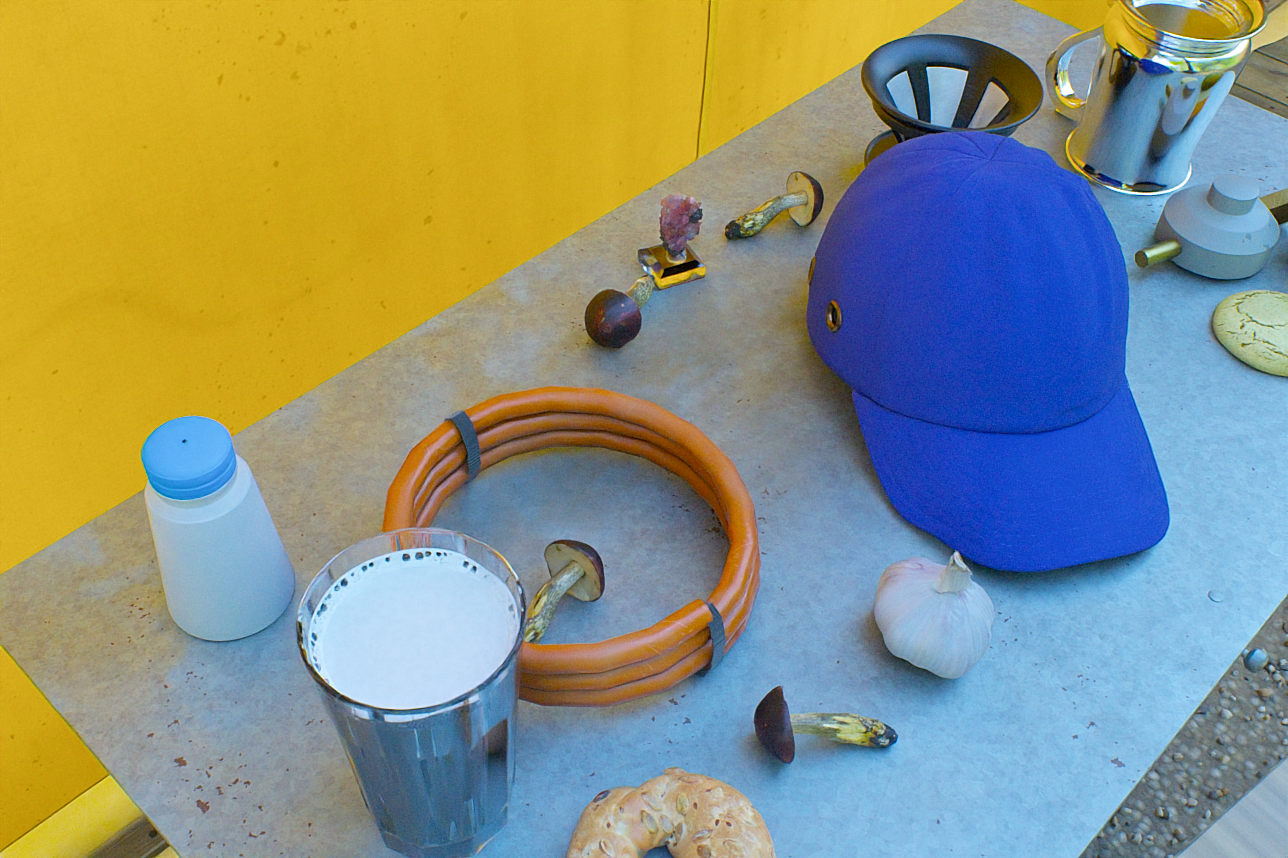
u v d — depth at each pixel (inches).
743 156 36.50
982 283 26.15
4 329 37.46
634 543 27.10
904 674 25.12
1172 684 25.15
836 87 39.02
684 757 23.78
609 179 54.29
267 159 40.92
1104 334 26.76
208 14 36.66
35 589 25.87
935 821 23.07
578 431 28.22
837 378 30.59
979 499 26.76
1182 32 33.15
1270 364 30.95
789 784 23.48
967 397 26.77
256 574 24.49
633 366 30.66
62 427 40.88
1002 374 26.37
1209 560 27.23
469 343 31.03
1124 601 26.45
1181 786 57.19
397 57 42.53
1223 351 31.61
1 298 36.84
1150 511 27.23
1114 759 24.01
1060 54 37.40
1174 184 35.85
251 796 23.02
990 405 26.71
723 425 29.46
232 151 39.78
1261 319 31.69
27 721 46.92
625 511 27.67
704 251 33.62
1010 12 42.33
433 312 50.75
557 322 31.62
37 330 38.28
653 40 51.45
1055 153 37.04
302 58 39.83
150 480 22.82
